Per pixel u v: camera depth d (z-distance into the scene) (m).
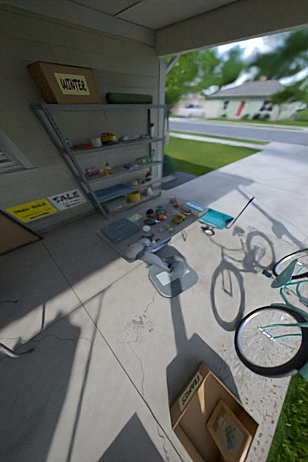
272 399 0.971
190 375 1.055
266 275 1.503
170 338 1.221
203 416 0.914
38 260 1.819
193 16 1.155
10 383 1.020
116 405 0.948
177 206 1.607
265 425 0.892
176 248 1.982
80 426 0.886
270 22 0.951
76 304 1.423
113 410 0.933
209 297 1.482
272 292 1.525
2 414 0.919
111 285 1.574
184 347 1.176
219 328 1.277
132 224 1.277
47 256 1.867
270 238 2.140
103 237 1.260
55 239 2.100
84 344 1.187
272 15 0.930
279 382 1.031
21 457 0.808
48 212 1.965
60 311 1.375
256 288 1.557
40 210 1.885
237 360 1.118
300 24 0.889
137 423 0.895
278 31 0.970
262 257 1.873
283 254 1.913
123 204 2.526
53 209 1.985
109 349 1.164
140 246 0.751
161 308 1.400
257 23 0.986
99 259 1.835
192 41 1.258
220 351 1.159
